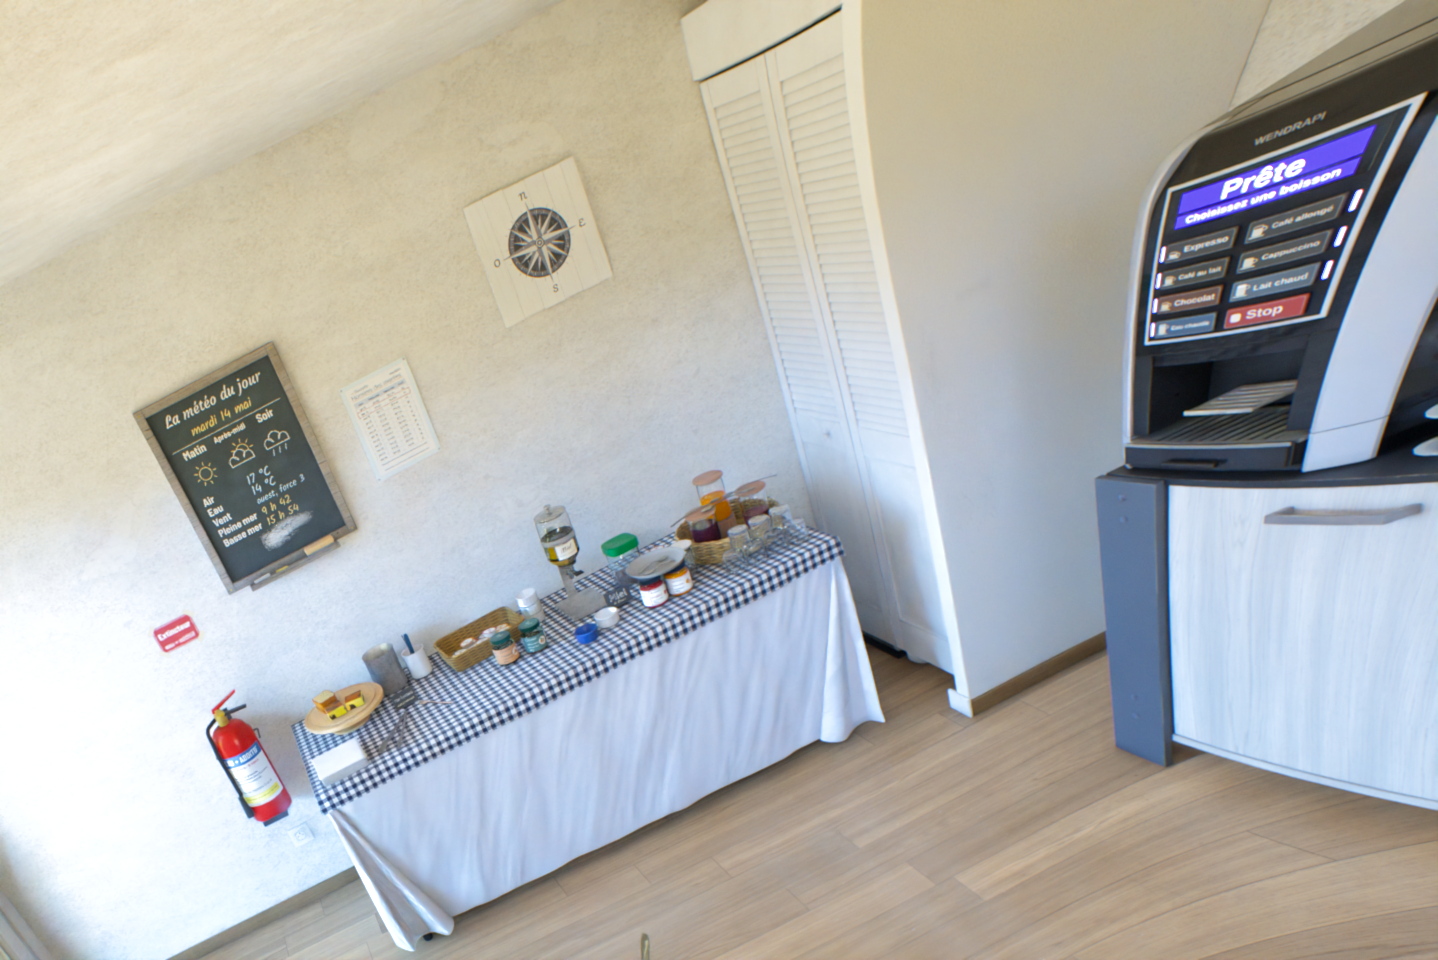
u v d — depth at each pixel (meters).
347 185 3.012
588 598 3.453
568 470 3.490
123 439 3.212
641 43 2.967
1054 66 2.480
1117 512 2.467
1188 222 2.139
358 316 3.174
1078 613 3.154
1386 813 2.430
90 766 3.654
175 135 1.852
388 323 3.197
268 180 2.972
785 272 3.115
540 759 3.239
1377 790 2.363
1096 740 2.911
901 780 3.153
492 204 3.086
